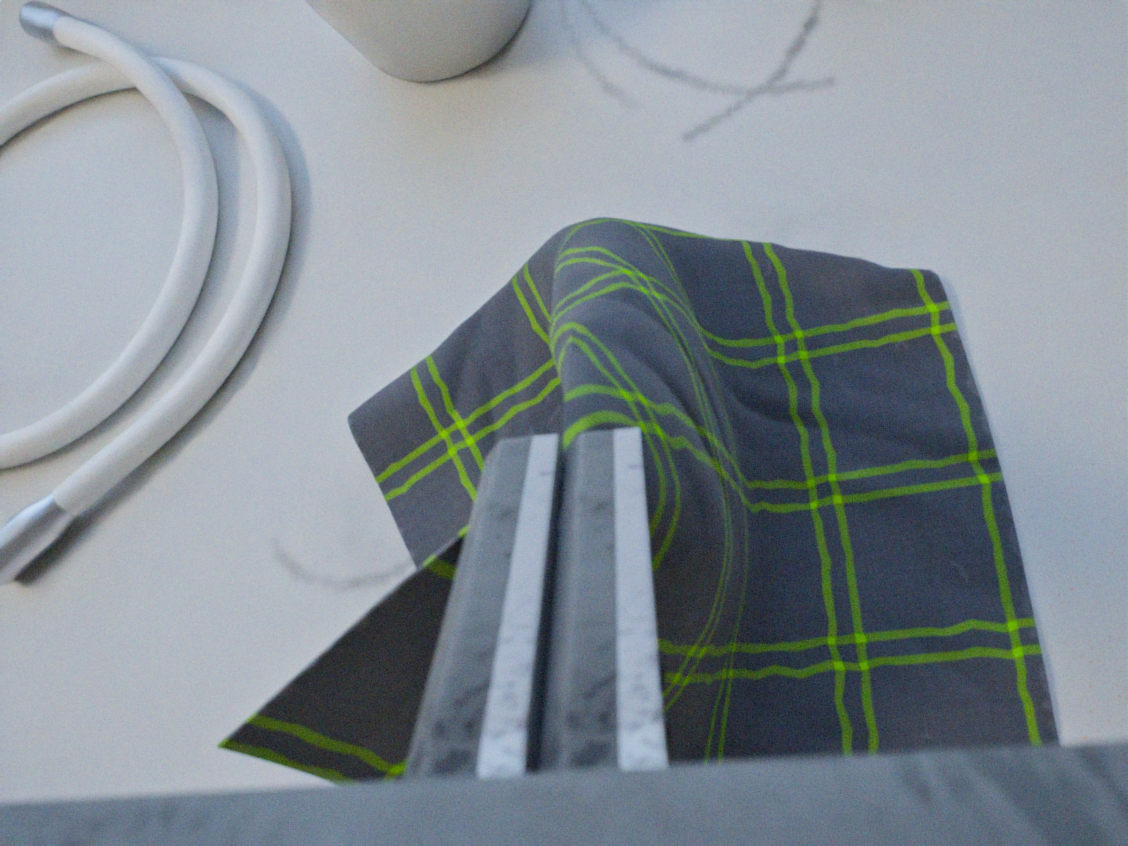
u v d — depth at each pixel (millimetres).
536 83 312
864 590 230
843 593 231
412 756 66
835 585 232
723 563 168
